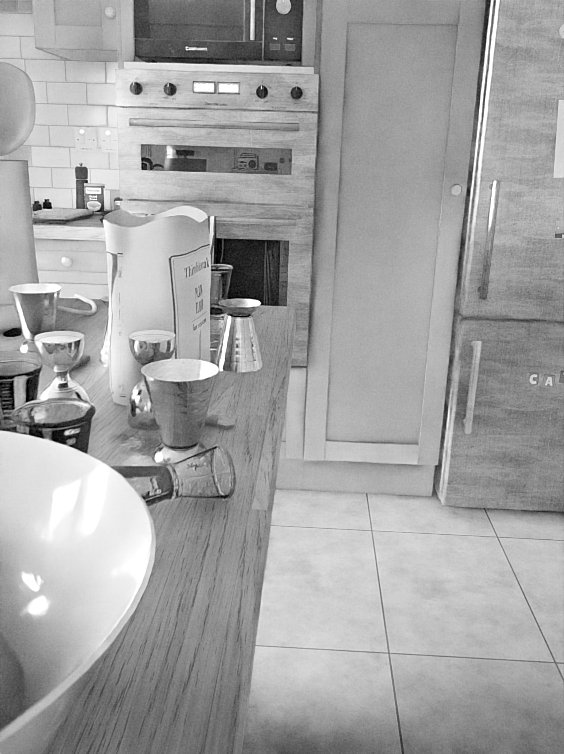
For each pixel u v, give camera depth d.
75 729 0.330
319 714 1.580
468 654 1.784
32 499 0.380
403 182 2.220
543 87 2.037
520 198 2.129
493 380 2.297
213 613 0.415
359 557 2.194
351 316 2.353
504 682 1.693
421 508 2.508
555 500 2.410
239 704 0.349
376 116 2.168
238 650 0.385
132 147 2.199
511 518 2.459
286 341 1.004
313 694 1.637
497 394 2.310
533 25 1.991
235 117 2.159
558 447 2.353
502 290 2.211
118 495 0.342
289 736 1.518
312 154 2.179
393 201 2.239
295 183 2.207
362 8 2.076
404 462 2.487
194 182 2.221
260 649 1.778
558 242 2.161
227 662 0.376
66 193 2.861
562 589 2.064
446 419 2.422
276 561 2.159
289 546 2.242
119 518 0.333
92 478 0.362
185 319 0.712
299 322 2.335
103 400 0.752
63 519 0.366
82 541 0.350
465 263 2.227
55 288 0.936
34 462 0.386
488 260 2.126
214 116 2.161
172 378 0.627
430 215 2.246
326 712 1.586
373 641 1.820
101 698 0.349
